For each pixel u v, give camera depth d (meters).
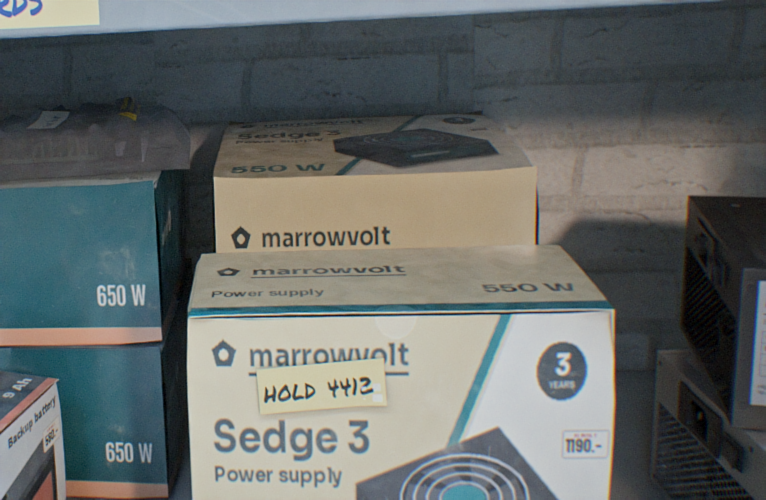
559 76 0.856
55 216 0.700
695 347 0.685
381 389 0.516
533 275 0.546
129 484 0.735
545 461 0.515
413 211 0.669
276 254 0.610
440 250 0.597
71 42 0.917
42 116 0.799
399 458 0.524
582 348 0.502
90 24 0.455
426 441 0.520
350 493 0.531
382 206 0.672
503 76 0.863
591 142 0.863
